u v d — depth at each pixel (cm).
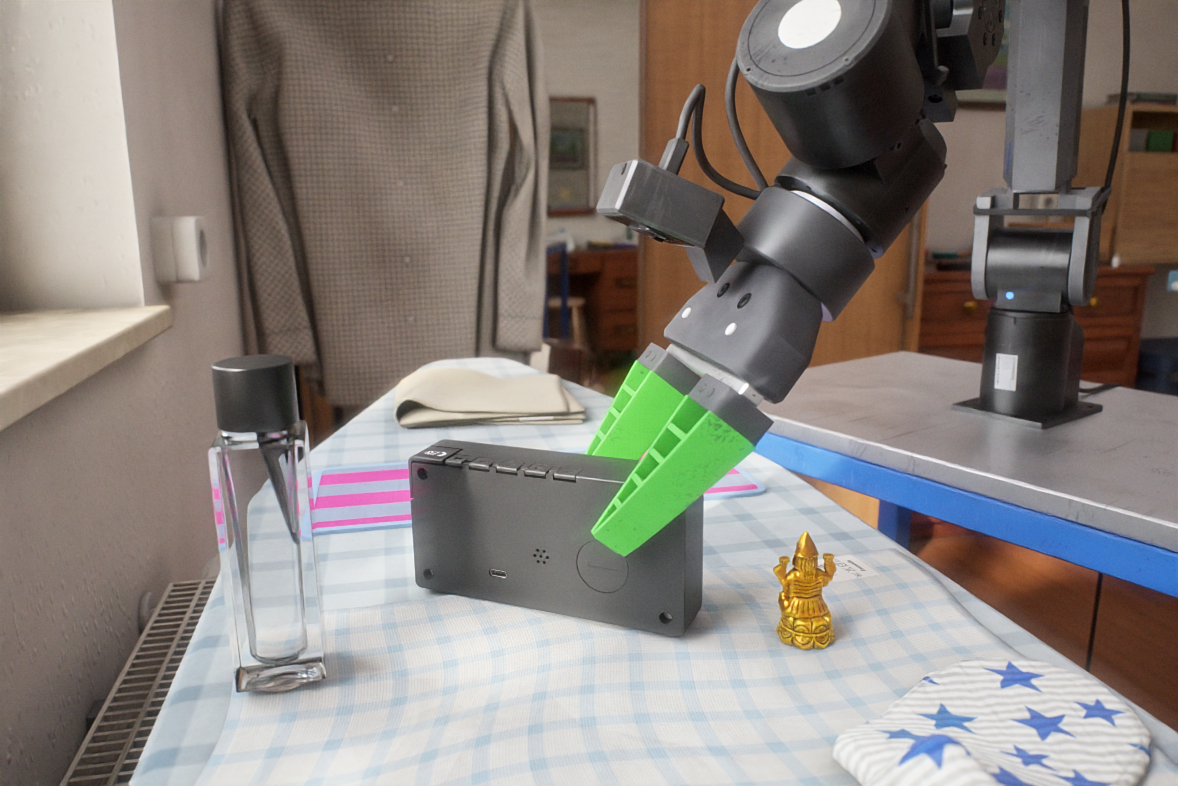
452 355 142.3
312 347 137.2
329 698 33.2
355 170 133.9
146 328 73.0
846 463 65.2
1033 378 67.3
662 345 218.9
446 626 38.8
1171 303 324.8
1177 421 67.9
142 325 71.9
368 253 137.2
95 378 67.0
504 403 76.4
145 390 80.4
